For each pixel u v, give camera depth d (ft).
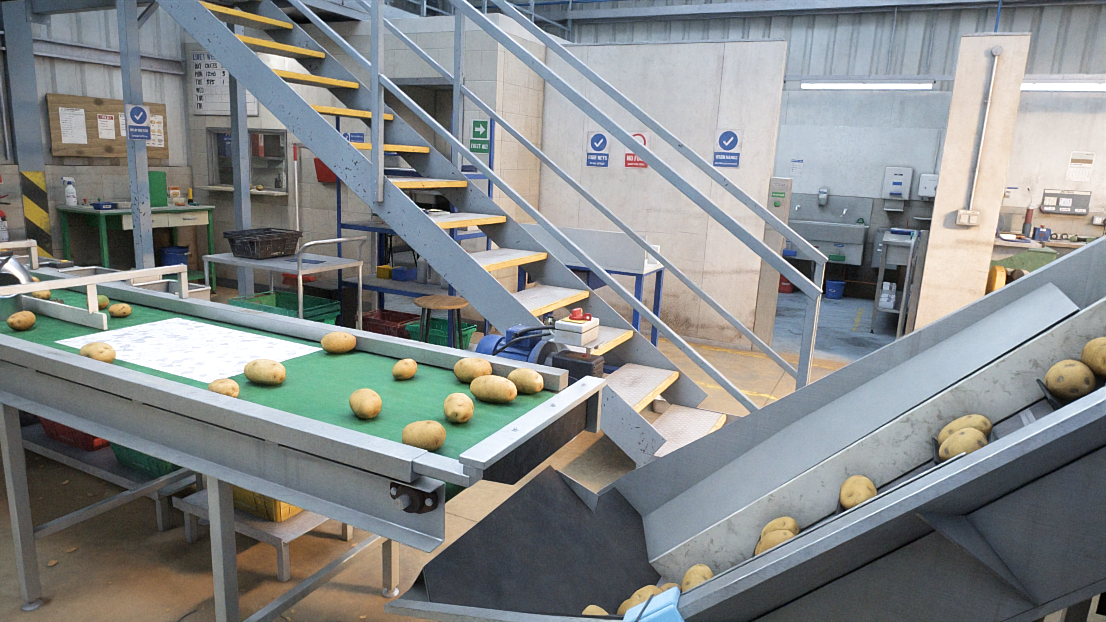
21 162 18.803
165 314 8.324
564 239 10.075
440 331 15.257
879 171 26.497
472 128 18.292
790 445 5.664
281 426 4.790
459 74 13.278
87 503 9.225
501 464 4.544
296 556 8.287
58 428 9.743
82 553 8.114
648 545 6.289
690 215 18.777
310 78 13.161
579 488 6.153
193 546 8.379
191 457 5.569
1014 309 4.873
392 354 7.015
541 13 31.112
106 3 16.331
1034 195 24.448
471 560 4.891
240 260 14.296
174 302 8.407
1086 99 23.343
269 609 6.046
